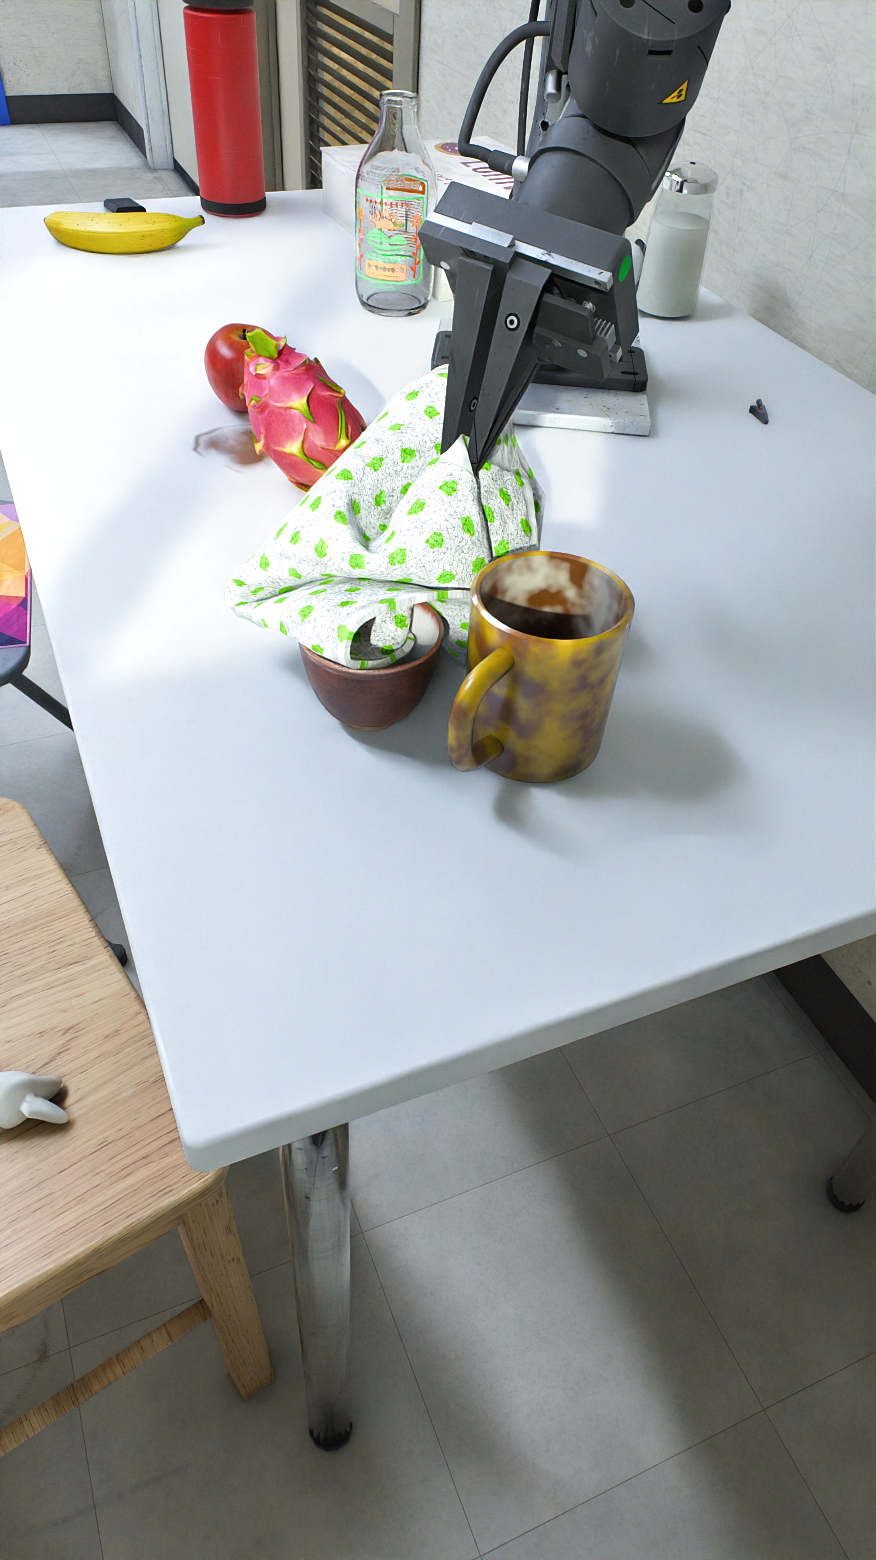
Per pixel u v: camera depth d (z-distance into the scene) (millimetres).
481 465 553
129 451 798
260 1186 1145
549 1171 1176
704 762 578
